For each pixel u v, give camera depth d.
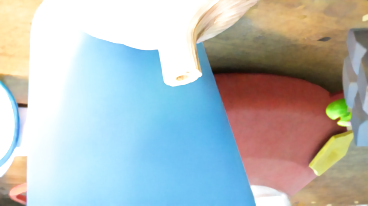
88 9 0.160
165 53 0.155
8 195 0.384
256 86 0.282
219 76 0.281
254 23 0.259
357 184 0.476
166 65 0.154
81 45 0.199
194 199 0.182
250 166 0.298
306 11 0.257
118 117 0.186
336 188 0.476
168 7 0.154
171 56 0.154
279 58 0.287
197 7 0.156
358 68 0.140
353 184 0.474
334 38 0.279
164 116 0.191
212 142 0.195
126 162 0.180
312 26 0.267
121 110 0.188
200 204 0.183
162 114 0.191
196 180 0.186
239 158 0.202
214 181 0.188
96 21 0.163
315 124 0.299
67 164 0.184
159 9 0.154
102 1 0.156
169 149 0.187
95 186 0.178
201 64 0.210
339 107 0.254
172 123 0.191
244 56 0.281
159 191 0.179
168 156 0.185
